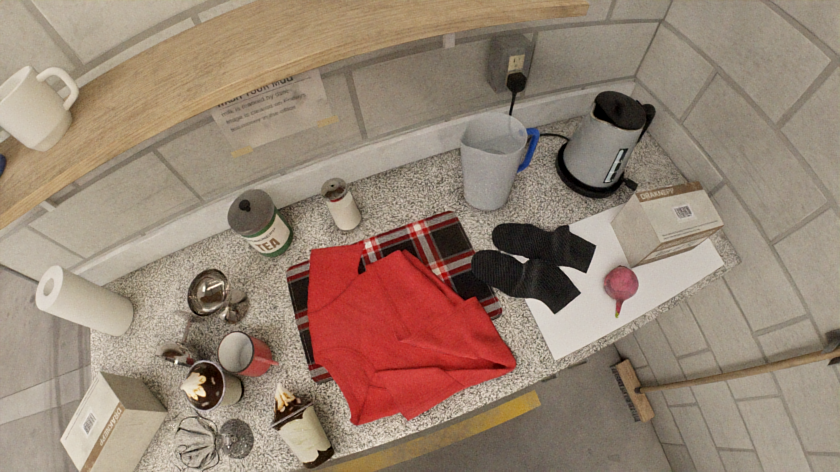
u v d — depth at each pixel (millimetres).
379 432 591
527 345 655
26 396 1338
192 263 744
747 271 709
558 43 676
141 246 683
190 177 620
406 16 339
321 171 751
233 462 557
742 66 535
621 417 1364
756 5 436
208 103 308
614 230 750
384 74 613
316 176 759
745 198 659
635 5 619
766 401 700
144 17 330
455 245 746
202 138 559
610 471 1263
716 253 723
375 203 799
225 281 645
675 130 804
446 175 829
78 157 276
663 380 1193
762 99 523
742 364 781
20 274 545
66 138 296
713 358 900
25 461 1160
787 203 548
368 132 732
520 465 1303
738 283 748
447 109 758
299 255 747
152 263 747
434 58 619
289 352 656
